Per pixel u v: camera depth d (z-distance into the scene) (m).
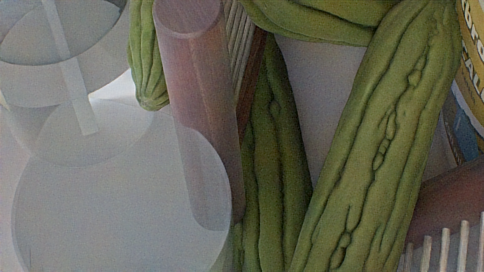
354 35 0.422
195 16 0.341
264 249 0.433
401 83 0.406
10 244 0.486
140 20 0.399
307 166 0.463
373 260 0.402
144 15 0.396
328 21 0.409
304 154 0.465
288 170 0.450
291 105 0.470
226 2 0.404
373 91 0.410
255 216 0.441
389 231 0.404
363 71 0.417
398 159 0.404
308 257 0.405
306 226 0.411
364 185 0.404
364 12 0.415
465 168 0.409
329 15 0.409
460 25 0.413
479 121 0.420
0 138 0.510
